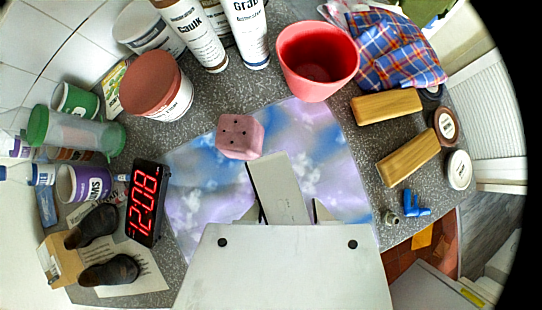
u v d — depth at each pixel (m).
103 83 0.374
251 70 0.309
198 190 0.329
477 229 0.788
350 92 0.273
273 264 0.097
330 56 0.241
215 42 0.248
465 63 0.436
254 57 0.266
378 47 0.231
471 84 0.453
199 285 0.092
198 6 0.176
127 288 0.374
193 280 0.095
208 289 0.090
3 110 0.244
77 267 0.392
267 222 0.152
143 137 0.356
